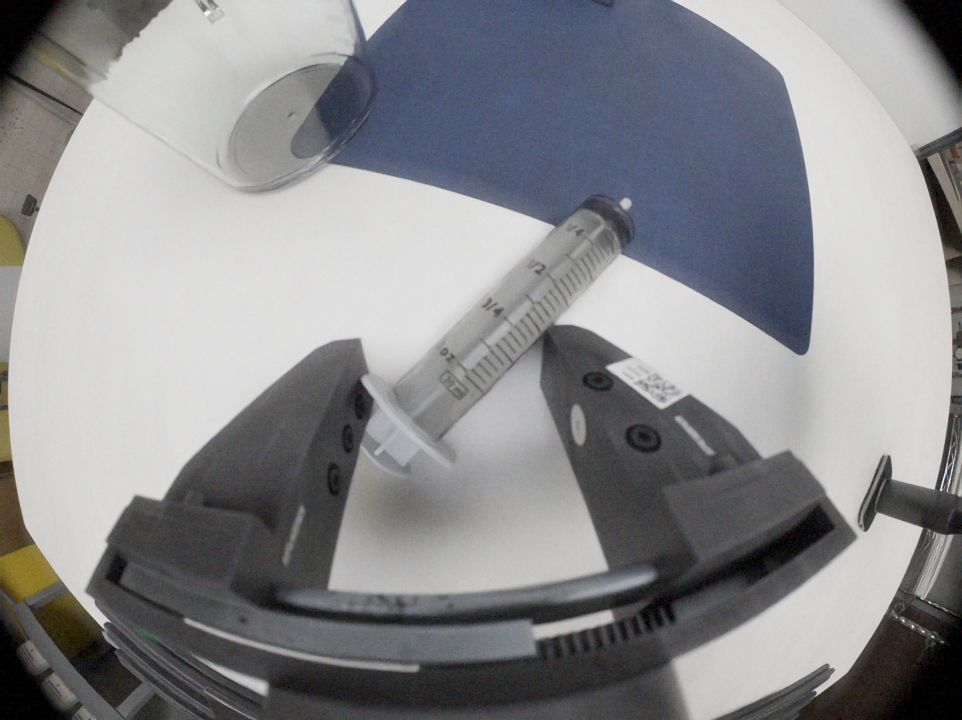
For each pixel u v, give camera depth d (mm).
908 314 138
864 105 153
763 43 140
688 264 124
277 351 118
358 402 94
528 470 120
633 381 75
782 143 131
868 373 131
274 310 118
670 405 67
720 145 127
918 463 136
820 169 134
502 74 124
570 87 125
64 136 446
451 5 125
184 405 115
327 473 66
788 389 126
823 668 118
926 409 138
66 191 112
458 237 122
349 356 91
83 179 113
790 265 127
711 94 129
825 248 131
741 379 125
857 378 130
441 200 122
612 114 125
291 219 120
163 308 116
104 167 115
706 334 124
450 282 121
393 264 120
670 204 124
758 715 97
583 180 123
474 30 125
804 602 124
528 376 121
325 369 85
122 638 87
